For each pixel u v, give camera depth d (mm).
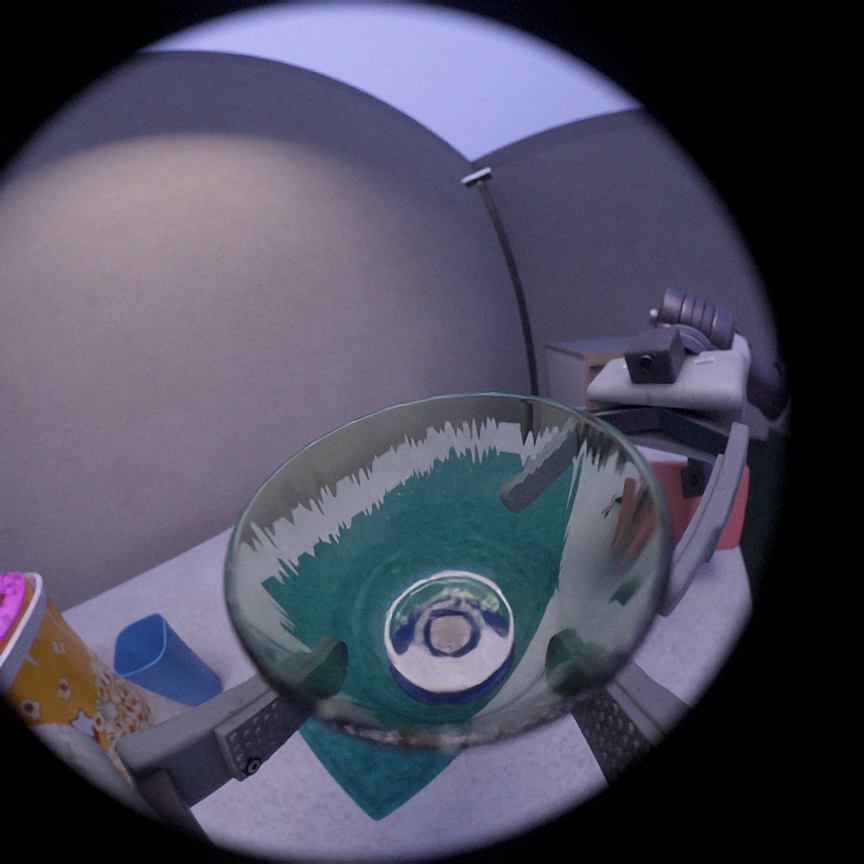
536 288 1609
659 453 226
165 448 435
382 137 683
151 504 417
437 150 969
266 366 557
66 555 275
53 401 268
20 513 205
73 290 256
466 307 1083
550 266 1408
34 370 228
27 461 228
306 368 619
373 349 744
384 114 672
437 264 929
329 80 434
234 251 465
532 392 557
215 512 507
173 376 433
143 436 404
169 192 324
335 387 675
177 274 399
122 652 100
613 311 1142
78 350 294
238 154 388
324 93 453
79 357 298
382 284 746
